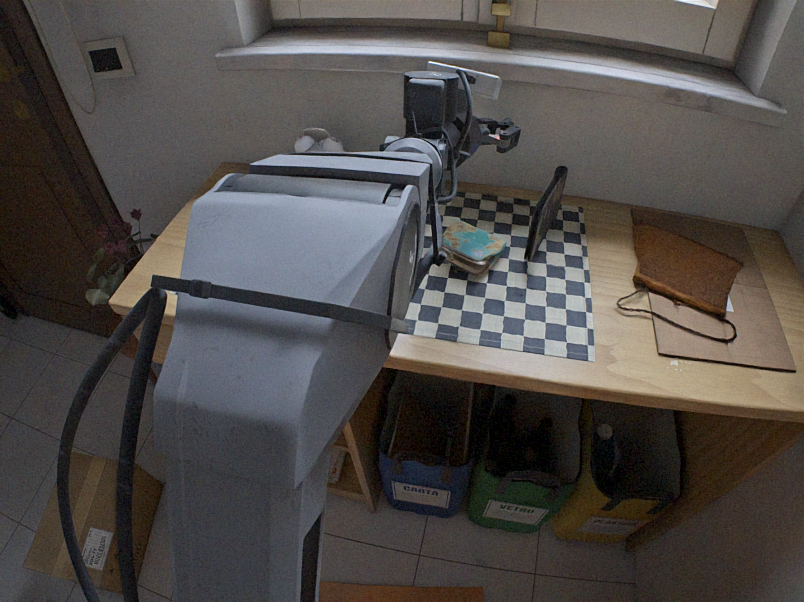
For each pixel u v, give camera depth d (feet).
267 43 2.241
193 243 0.518
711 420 2.612
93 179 3.174
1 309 5.341
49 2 2.161
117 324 3.215
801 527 1.652
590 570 3.410
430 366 1.782
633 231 2.231
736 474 2.177
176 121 2.686
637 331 1.828
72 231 3.720
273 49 2.160
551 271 2.067
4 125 2.932
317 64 2.131
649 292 1.954
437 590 3.361
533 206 2.404
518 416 4.018
